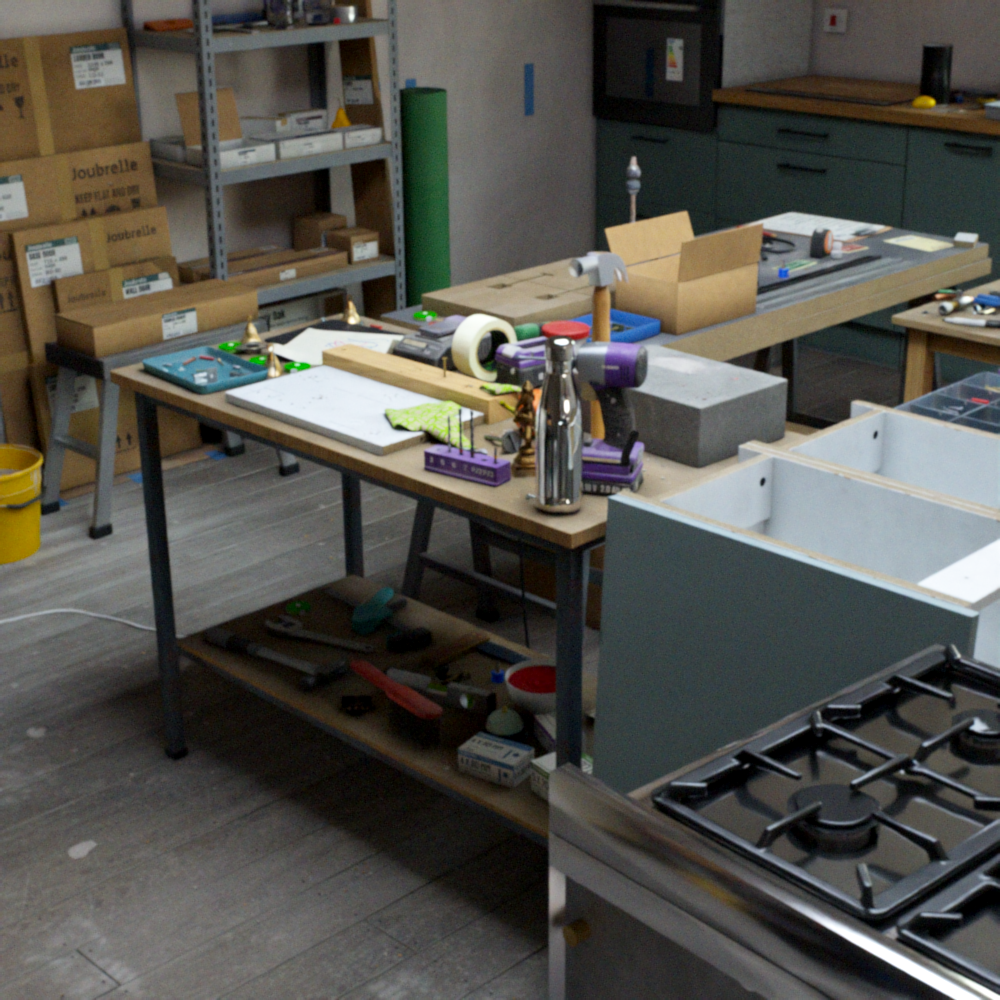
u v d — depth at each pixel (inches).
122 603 164.92
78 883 119.97
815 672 86.69
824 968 52.99
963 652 80.19
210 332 185.90
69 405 185.08
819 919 52.80
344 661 127.28
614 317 139.71
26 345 191.75
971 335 148.04
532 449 103.31
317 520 184.96
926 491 94.88
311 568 172.65
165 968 110.71
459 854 123.14
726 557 89.39
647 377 109.02
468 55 239.51
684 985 59.77
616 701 97.26
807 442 102.95
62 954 112.21
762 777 66.18
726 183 246.62
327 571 171.86
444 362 116.68
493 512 98.97
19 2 189.48
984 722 68.49
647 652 94.78
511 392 113.67
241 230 219.03
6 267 188.86
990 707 71.33
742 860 55.96
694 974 59.20
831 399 223.70
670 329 136.66
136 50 201.61
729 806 64.20
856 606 84.07
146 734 140.36
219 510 188.10
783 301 145.48
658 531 92.44
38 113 191.53
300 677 127.21
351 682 126.38
